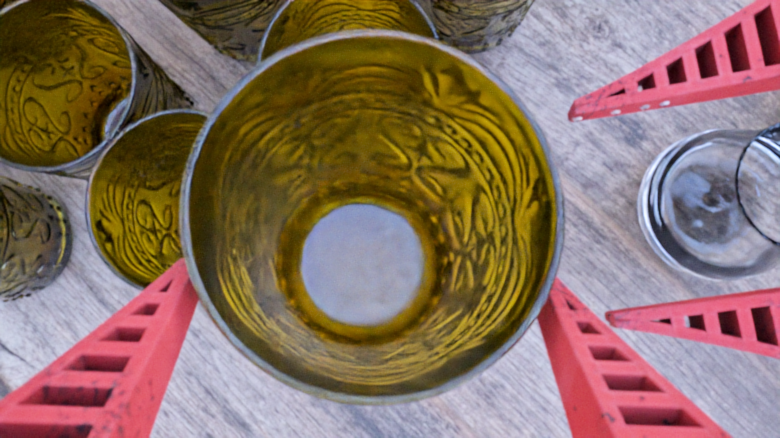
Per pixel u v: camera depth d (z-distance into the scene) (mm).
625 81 165
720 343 154
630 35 357
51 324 354
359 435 339
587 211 347
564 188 349
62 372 100
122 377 100
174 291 123
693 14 357
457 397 339
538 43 359
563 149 352
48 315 354
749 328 153
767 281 339
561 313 126
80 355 105
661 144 349
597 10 360
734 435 331
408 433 338
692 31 356
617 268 343
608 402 103
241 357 347
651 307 159
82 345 106
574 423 113
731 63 169
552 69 357
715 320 155
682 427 99
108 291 354
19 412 92
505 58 359
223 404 344
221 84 365
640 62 355
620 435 96
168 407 345
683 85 161
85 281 355
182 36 369
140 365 103
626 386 112
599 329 122
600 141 351
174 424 344
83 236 358
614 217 346
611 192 348
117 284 354
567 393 117
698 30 356
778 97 349
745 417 331
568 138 352
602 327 122
